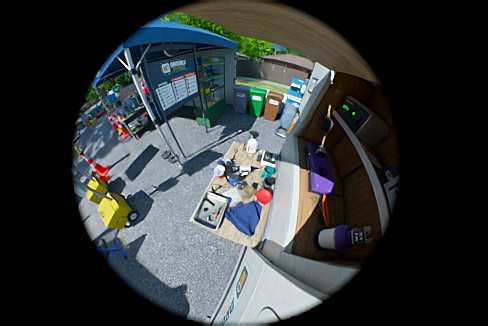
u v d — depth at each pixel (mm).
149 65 651
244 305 178
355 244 134
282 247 303
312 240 296
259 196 650
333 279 77
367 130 235
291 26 99
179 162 1795
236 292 310
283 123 2562
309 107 511
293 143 647
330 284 73
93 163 1200
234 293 321
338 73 283
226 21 150
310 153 520
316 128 584
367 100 271
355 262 128
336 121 475
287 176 581
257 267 303
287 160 678
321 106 464
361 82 234
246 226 566
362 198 272
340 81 305
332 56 138
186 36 730
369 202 226
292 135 714
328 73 312
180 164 1841
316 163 466
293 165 539
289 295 103
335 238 203
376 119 182
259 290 189
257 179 812
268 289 165
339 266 89
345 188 406
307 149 577
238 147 1018
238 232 571
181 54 2327
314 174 426
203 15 109
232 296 313
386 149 181
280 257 276
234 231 574
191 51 2218
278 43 277
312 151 521
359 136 274
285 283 138
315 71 724
